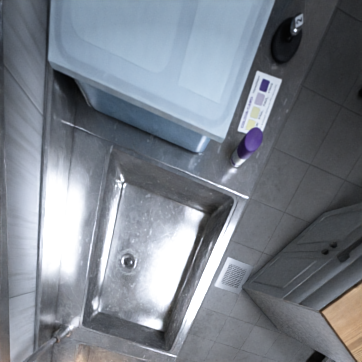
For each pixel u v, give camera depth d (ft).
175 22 1.081
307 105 3.509
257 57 1.453
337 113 3.543
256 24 1.079
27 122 1.233
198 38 1.104
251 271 4.835
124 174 2.186
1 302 0.785
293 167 3.906
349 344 2.864
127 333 2.772
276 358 5.972
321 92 3.431
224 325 5.522
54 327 2.537
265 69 1.478
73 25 1.096
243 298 5.151
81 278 2.237
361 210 3.364
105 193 1.907
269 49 1.434
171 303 3.074
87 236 2.037
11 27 0.971
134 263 2.815
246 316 5.379
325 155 3.809
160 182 2.071
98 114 1.617
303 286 3.245
